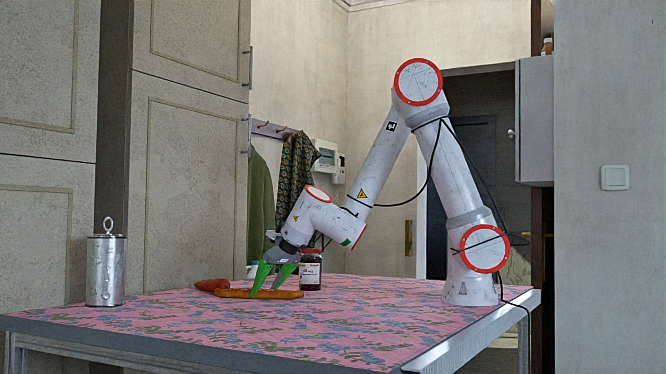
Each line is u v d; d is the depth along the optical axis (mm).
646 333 1811
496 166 5855
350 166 4118
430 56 3873
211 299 1530
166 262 1887
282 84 3411
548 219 2569
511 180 5779
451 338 1086
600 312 1875
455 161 1384
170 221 1904
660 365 1790
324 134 3858
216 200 2111
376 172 1539
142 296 1569
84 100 1499
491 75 5921
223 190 2147
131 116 1762
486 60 3694
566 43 1962
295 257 1529
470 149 6059
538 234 2445
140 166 1792
